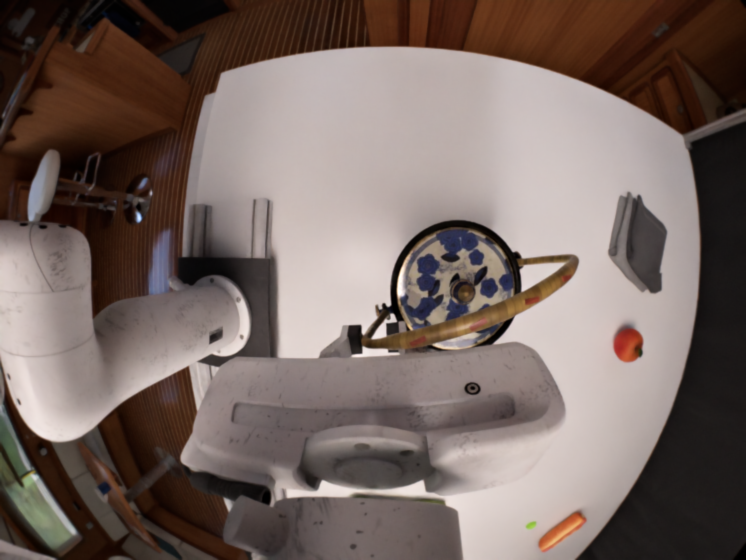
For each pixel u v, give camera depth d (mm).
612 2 224
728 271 177
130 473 1548
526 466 85
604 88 620
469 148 344
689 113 256
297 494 417
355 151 364
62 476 882
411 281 238
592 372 335
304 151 373
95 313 1587
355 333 186
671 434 264
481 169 344
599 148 310
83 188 955
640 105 486
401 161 358
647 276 287
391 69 348
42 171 627
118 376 146
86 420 104
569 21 402
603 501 331
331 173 371
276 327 395
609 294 325
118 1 634
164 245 1443
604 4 252
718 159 160
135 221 1455
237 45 1307
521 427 81
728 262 176
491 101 333
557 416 81
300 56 364
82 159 1354
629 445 321
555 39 513
